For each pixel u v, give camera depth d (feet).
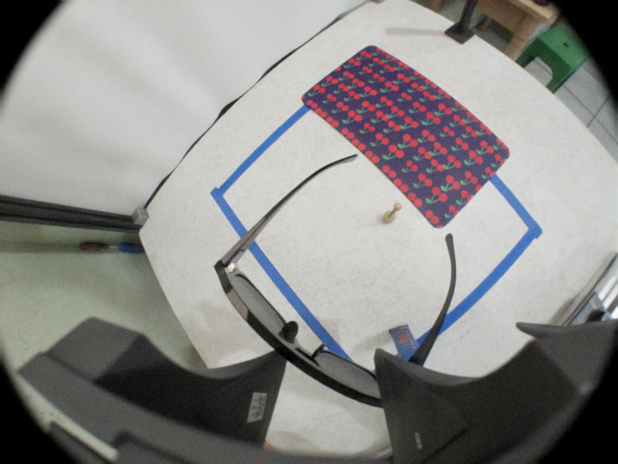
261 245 1.430
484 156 1.071
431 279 1.119
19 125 0.618
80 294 1.691
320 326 1.268
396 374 0.247
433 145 1.171
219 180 1.588
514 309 0.941
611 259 0.702
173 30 0.889
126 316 2.063
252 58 1.407
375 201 1.256
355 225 1.275
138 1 0.647
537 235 0.937
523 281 0.942
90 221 1.295
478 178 1.075
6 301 0.972
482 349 0.971
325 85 1.414
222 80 1.411
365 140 1.295
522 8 1.167
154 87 1.087
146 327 2.211
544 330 0.196
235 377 0.193
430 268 1.128
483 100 1.095
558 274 0.865
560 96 2.712
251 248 1.448
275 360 0.320
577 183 0.856
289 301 1.338
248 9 1.048
